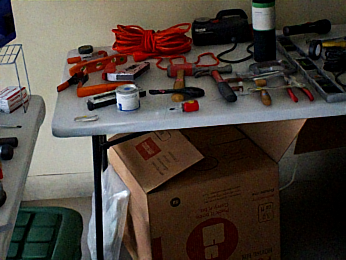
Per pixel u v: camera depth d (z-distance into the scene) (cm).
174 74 257.9
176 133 267.6
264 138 267.3
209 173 254.8
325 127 285.8
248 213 259.6
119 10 302.5
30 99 255.0
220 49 279.5
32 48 310.9
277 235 266.2
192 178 252.9
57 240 225.6
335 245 280.9
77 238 231.4
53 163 331.2
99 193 251.9
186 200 251.2
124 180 273.6
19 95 248.2
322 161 323.6
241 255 265.2
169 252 256.9
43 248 222.0
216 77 246.6
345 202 307.4
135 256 281.3
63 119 236.1
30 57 312.5
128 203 274.6
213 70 253.3
